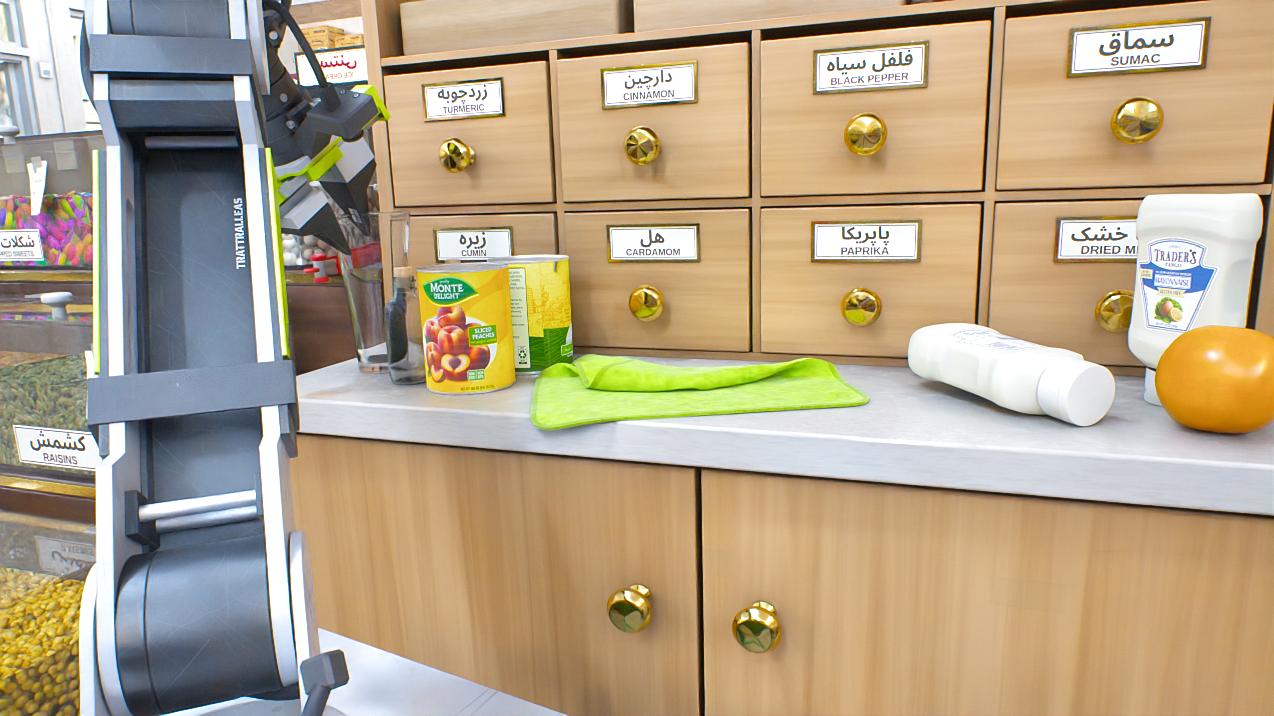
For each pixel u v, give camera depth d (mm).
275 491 295
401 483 670
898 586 546
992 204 668
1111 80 619
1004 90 644
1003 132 651
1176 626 493
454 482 651
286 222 657
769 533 570
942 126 665
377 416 649
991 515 516
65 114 1291
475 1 804
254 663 279
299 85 649
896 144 679
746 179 727
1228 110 598
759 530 572
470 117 803
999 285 675
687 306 769
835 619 566
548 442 601
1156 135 616
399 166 843
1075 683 520
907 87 666
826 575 562
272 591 283
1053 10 658
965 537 525
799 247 723
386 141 847
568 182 784
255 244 343
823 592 565
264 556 290
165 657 268
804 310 733
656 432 570
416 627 696
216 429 341
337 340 959
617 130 757
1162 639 497
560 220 800
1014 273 669
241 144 377
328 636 542
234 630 276
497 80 786
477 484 644
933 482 512
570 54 796
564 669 653
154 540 312
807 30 711
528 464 624
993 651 534
